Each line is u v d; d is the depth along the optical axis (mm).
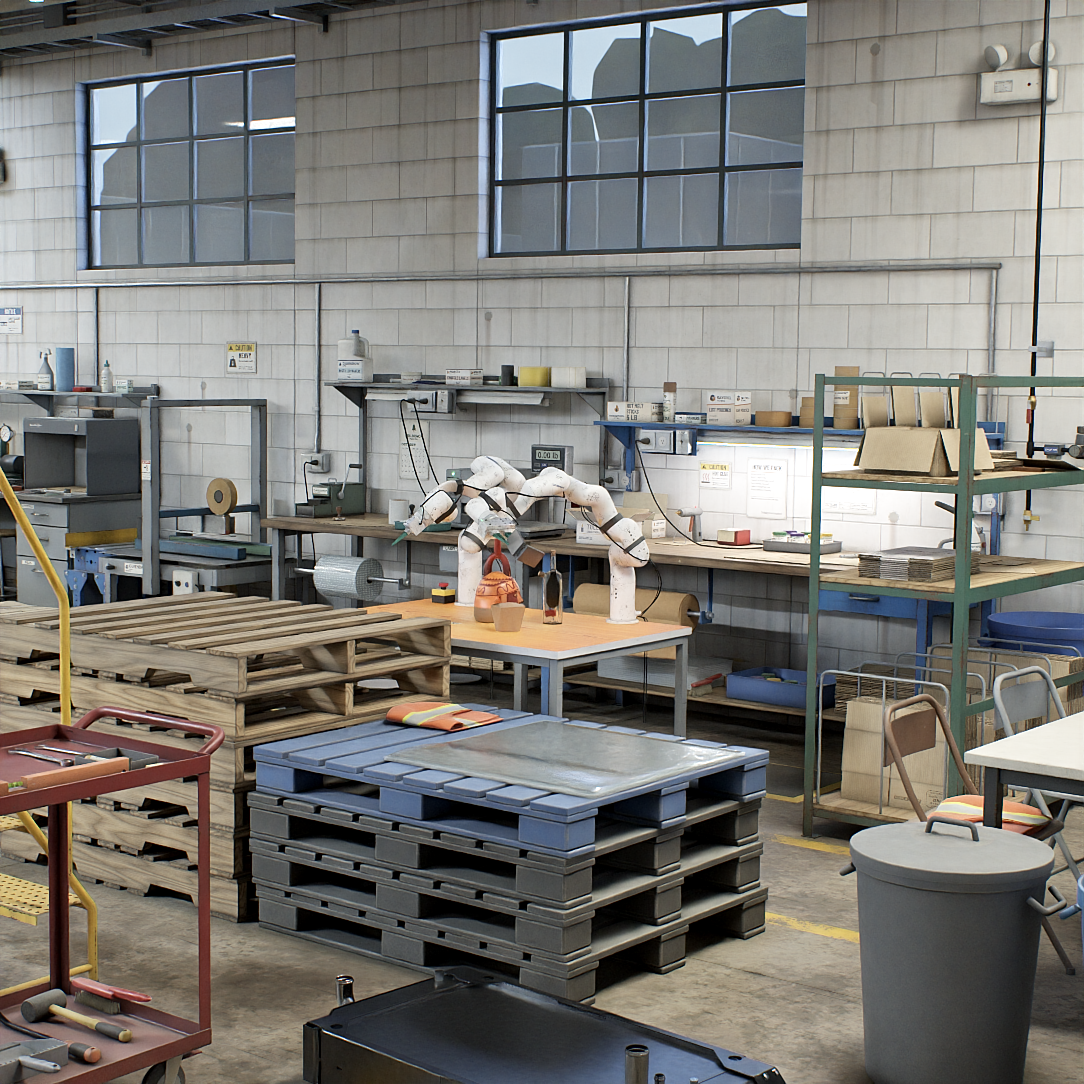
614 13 9619
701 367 9444
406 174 10553
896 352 8779
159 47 11727
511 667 9629
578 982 5159
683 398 9523
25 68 12544
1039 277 8328
